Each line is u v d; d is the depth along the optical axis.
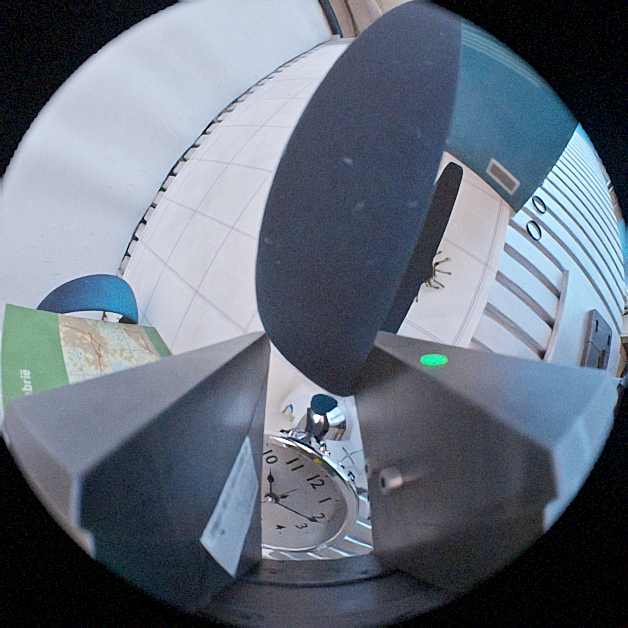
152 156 0.248
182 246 0.242
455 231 0.154
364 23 0.218
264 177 0.219
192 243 0.236
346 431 0.113
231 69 0.221
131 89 0.123
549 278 0.116
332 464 0.099
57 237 0.163
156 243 0.263
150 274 0.257
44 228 0.133
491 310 0.144
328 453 0.105
